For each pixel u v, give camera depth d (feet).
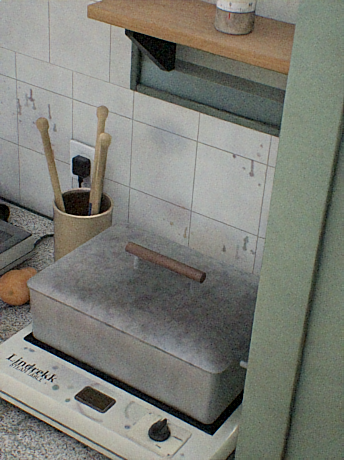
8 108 6.096
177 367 4.139
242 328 4.262
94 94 5.605
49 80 5.775
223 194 5.345
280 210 2.647
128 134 5.580
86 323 4.382
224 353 4.097
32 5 5.597
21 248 5.618
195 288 4.499
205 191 5.415
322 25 2.335
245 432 3.114
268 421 3.029
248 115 5.052
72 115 5.786
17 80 5.939
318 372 2.856
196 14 4.674
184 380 4.151
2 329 5.141
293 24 4.645
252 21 4.431
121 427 4.185
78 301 4.382
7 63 5.927
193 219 5.560
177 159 5.438
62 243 5.462
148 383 4.311
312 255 2.647
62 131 5.896
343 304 2.692
